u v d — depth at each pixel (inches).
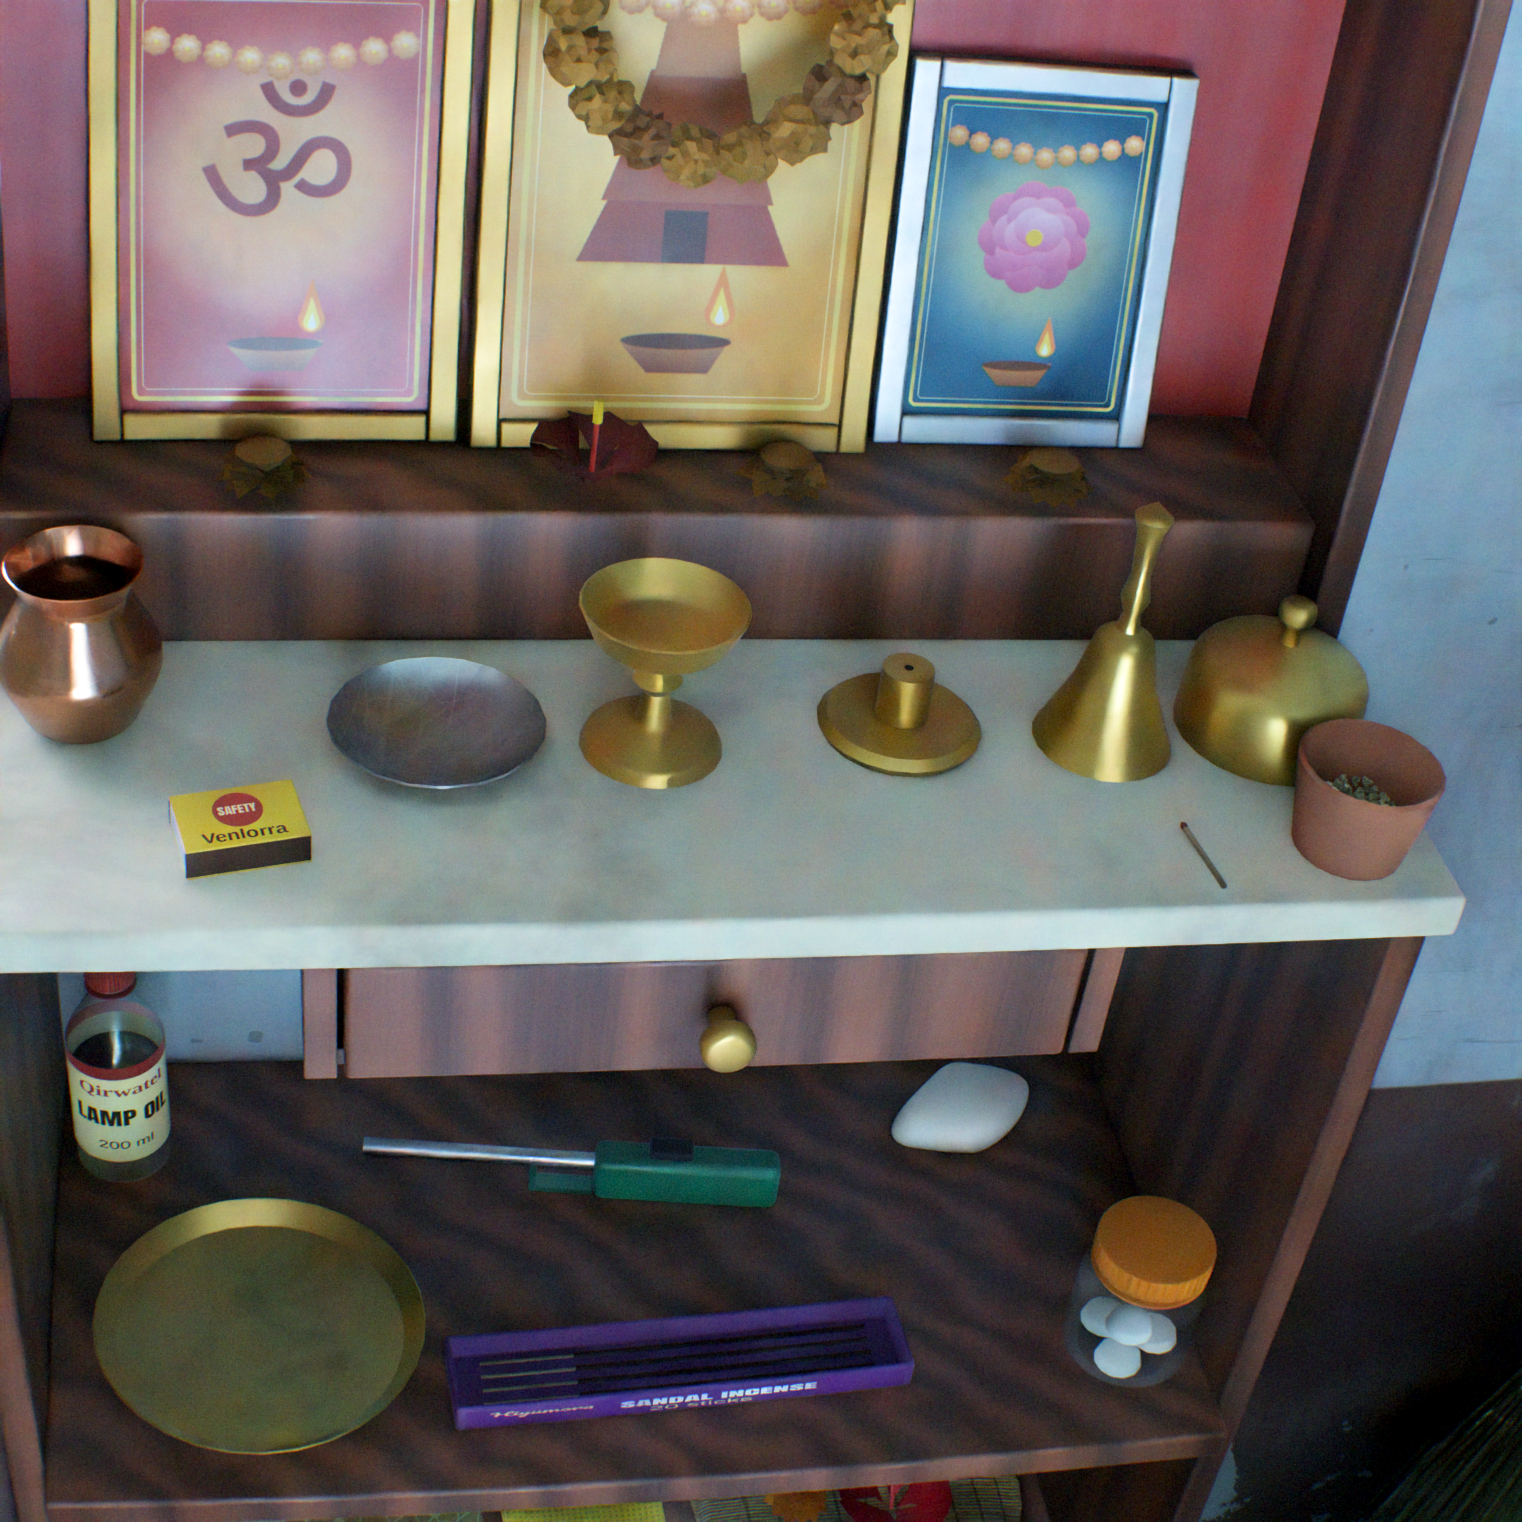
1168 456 47.22
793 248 43.55
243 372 42.90
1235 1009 50.04
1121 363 46.37
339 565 42.56
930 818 41.46
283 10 39.91
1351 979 44.52
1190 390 48.51
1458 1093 64.37
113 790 39.39
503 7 40.21
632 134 39.97
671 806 40.87
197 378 42.78
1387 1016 44.02
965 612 45.60
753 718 43.19
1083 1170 56.01
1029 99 43.46
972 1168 55.66
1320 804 40.80
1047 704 43.80
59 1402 46.98
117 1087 50.08
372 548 42.47
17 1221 43.18
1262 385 48.29
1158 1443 49.78
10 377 43.71
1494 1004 62.43
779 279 43.79
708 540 43.63
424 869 38.77
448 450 44.07
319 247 42.07
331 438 43.60
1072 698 42.99
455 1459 47.27
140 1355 48.11
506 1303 50.74
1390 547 52.62
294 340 42.80
